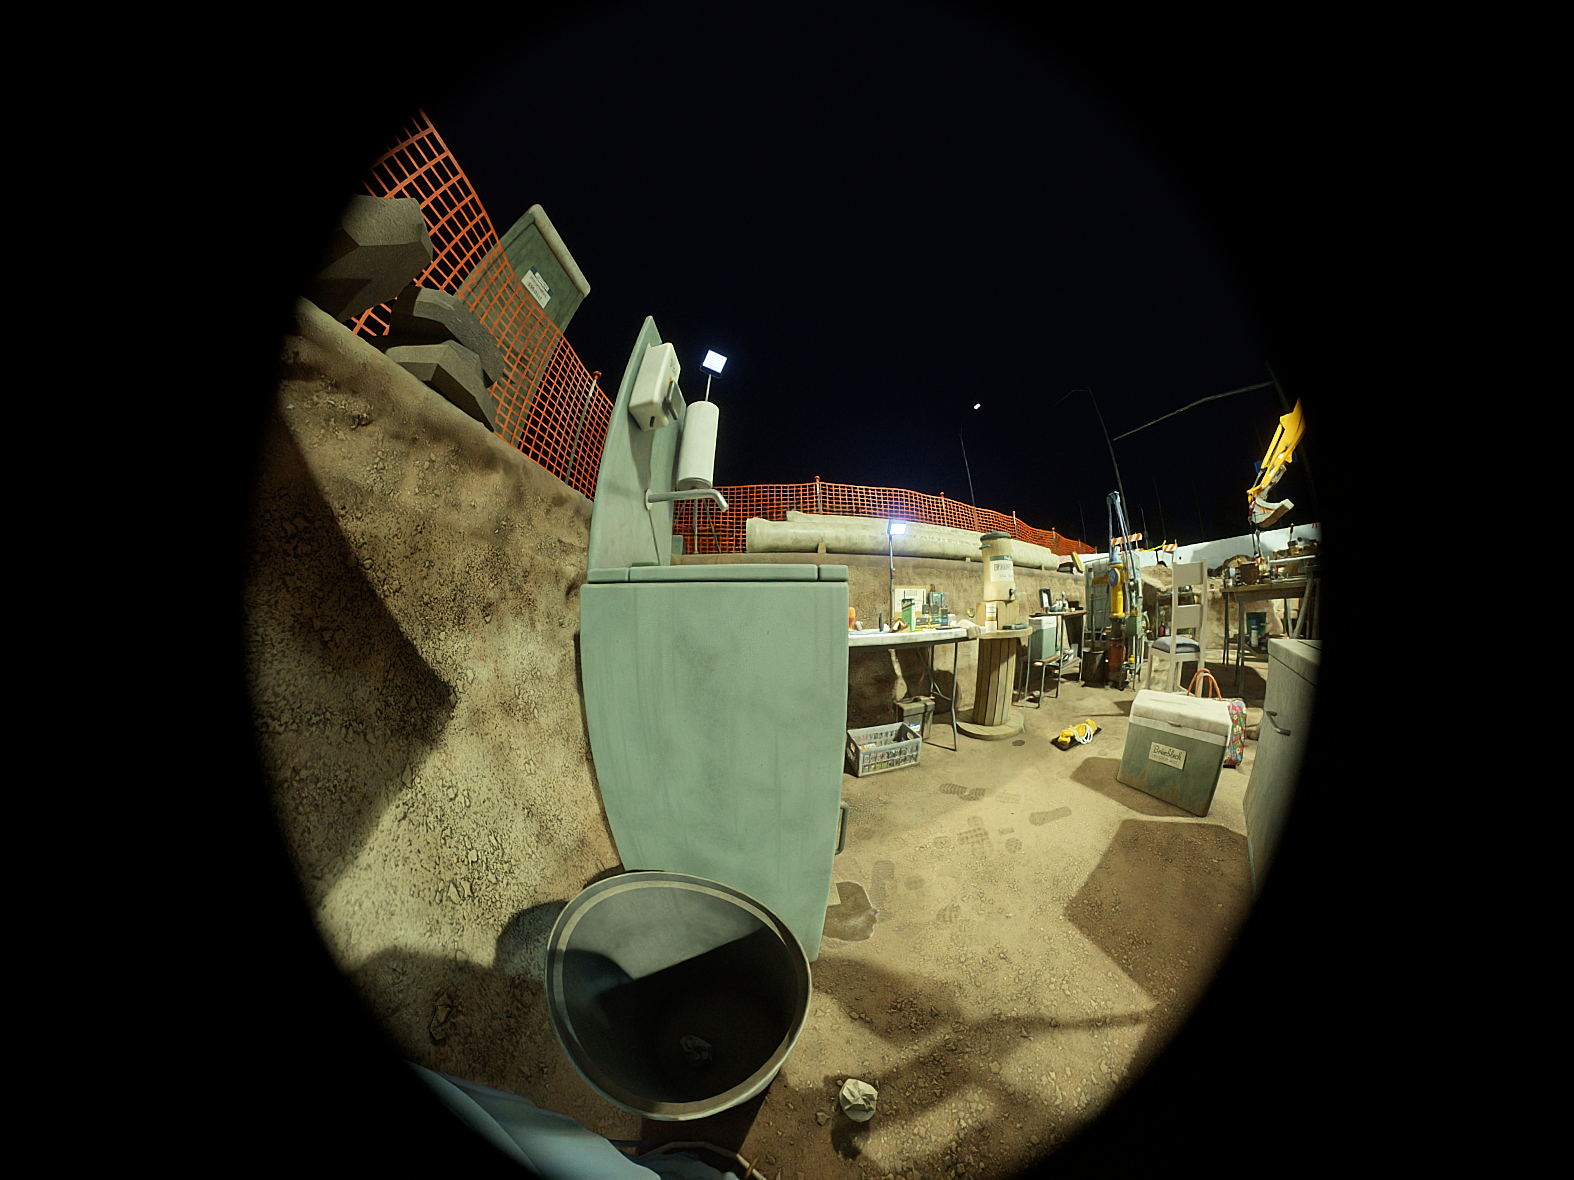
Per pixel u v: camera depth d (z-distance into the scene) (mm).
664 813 362
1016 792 798
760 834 366
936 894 492
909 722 1801
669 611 381
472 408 275
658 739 370
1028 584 2839
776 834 367
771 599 386
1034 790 721
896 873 667
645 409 460
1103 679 1295
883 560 2753
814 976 305
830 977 295
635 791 362
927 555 3195
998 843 567
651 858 353
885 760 1459
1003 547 1624
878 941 388
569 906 147
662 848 356
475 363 223
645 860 352
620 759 365
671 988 202
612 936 180
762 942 252
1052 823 450
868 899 577
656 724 371
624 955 174
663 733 371
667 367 465
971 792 995
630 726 369
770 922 253
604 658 373
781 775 374
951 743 1622
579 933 127
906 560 2765
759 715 378
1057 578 2882
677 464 826
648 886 281
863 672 2474
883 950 349
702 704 376
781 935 227
